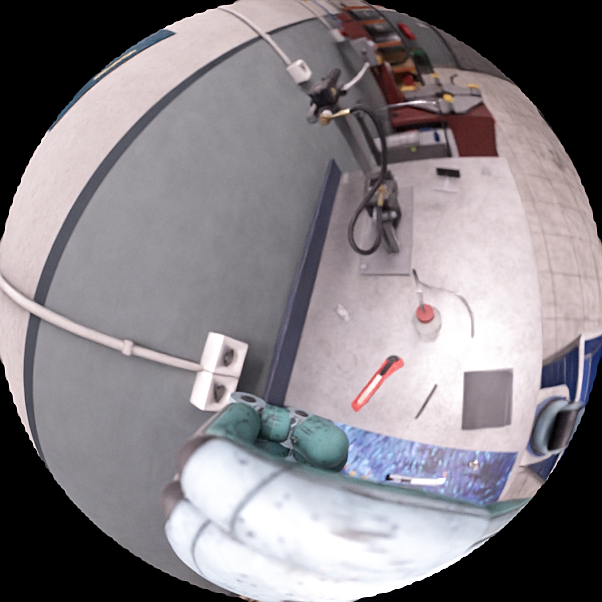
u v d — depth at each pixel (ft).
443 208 1.975
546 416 1.172
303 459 0.322
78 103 0.528
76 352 0.866
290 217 2.258
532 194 3.725
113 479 0.899
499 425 1.138
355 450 1.621
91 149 0.792
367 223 2.348
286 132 2.120
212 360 1.470
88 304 0.931
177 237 1.352
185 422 1.411
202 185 1.455
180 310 1.403
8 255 0.446
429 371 1.588
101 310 0.993
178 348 1.394
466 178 1.928
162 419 1.272
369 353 1.890
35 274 0.655
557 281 3.003
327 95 1.078
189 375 1.457
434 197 2.065
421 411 1.420
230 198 1.663
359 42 2.704
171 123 1.170
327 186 2.585
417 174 2.267
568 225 2.926
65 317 0.820
